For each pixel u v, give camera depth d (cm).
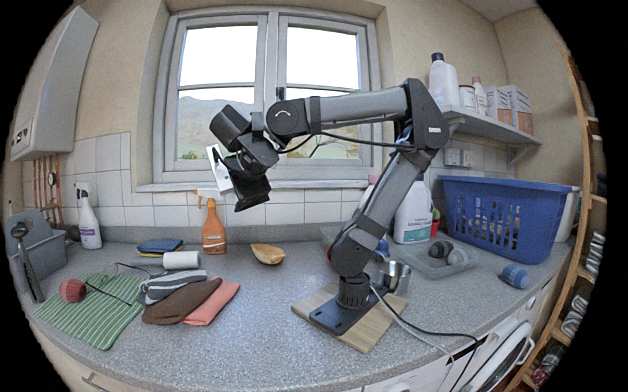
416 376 29.7
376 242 34.3
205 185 72.3
